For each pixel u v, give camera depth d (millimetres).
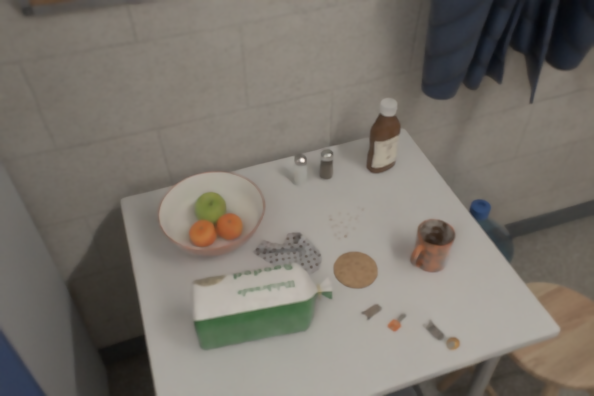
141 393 1888
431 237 1319
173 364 1154
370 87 1529
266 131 1508
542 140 1949
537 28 1423
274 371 1140
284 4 1279
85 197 1457
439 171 1877
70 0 1114
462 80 1427
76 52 1198
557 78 1761
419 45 1490
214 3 1223
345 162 1549
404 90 1579
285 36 1334
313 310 1164
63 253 1561
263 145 1538
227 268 1311
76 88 1250
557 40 1490
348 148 1588
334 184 1492
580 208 2321
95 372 1742
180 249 1351
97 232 1550
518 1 1331
